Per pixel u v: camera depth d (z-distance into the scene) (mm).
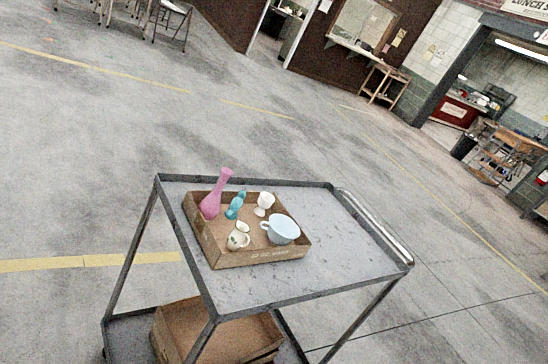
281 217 1029
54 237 1683
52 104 2558
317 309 2062
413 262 1241
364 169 4406
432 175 5577
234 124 3736
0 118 2202
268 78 5986
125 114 2899
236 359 1187
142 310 1363
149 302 1624
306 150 4057
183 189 1033
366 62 8088
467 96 10902
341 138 5051
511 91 12428
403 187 4500
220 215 997
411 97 8309
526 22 6633
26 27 3394
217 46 6187
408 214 3846
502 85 12670
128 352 1239
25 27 3384
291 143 4026
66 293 1493
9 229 1623
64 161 2133
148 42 4665
